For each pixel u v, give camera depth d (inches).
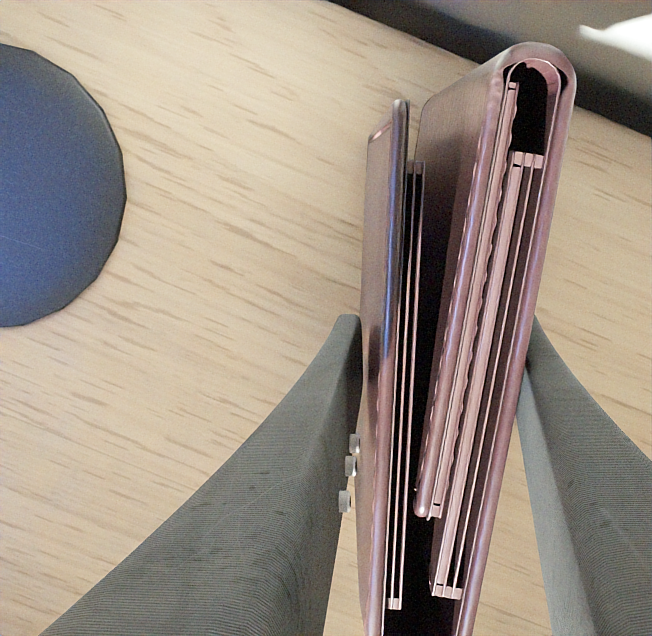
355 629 9.86
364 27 8.94
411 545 7.09
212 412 9.53
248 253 9.29
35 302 9.31
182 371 9.48
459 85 6.22
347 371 5.19
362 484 6.20
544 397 4.56
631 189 9.12
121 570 3.14
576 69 9.18
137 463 9.63
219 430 9.56
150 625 2.82
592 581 3.08
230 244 9.28
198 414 9.54
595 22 7.04
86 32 9.00
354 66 9.00
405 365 5.06
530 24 8.04
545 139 4.90
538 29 8.11
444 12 9.08
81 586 9.84
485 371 5.05
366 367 6.34
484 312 5.01
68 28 9.00
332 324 9.38
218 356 9.45
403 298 5.23
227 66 9.02
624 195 9.13
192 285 9.34
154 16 8.96
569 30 7.66
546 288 9.28
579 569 3.24
